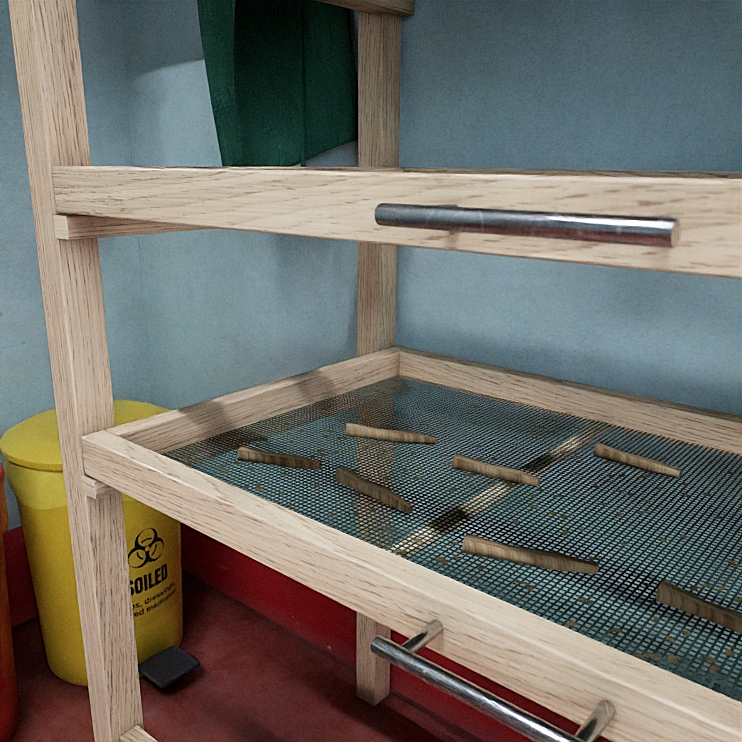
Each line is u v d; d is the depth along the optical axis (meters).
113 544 0.674
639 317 0.749
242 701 1.079
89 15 1.155
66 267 0.591
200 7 0.880
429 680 0.358
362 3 0.773
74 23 0.560
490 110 0.808
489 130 0.814
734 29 0.642
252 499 0.510
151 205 0.490
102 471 0.612
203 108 1.111
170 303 1.271
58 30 0.552
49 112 0.558
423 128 0.868
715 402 0.718
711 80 0.662
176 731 1.021
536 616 0.381
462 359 0.879
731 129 0.660
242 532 0.501
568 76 0.745
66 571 1.041
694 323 0.715
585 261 0.304
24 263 1.149
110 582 0.679
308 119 0.899
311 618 1.200
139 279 1.309
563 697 0.357
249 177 0.423
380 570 0.423
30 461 0.985
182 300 1.247
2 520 0.931
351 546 0.449
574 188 0.301
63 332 0.605
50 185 0.570
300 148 0.911
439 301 0.905
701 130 0.676
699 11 0.657
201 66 1.095
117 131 1.226
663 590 0.441
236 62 0.846
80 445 0.630
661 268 0.285
